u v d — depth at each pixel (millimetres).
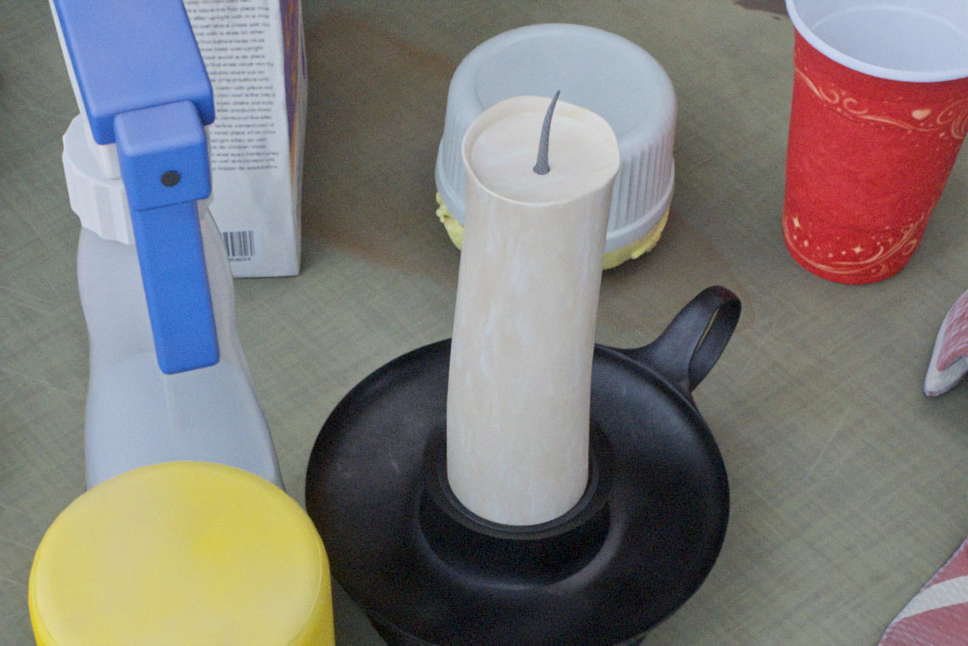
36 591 355
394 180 759
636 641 628
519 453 565
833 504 661
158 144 375
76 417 689
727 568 646
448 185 716
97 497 366
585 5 820
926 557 647
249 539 360
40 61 804
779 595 639
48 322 717
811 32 637
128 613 350
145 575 355
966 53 679
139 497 366
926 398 689
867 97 642
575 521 592
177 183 383
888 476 668
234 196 693
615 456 638
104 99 380
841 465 671
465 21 815
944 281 722
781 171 758
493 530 591
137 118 379
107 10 396
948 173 686
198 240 414
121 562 357
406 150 769
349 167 764
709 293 637
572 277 514
